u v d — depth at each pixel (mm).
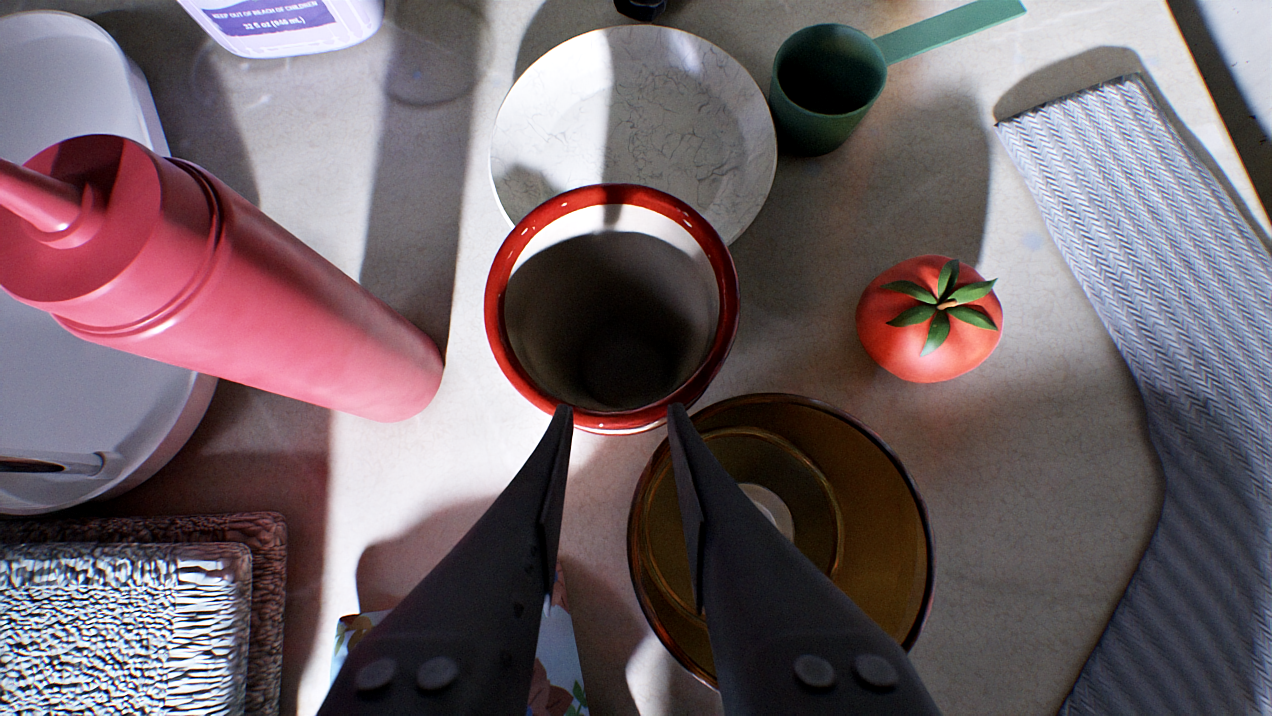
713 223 294
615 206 189
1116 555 252
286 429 296
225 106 347
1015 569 254
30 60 347
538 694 226
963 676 246
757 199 282
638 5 336
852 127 285
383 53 347
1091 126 291
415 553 276
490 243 312
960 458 267
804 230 299
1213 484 249
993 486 263
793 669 65
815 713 60
